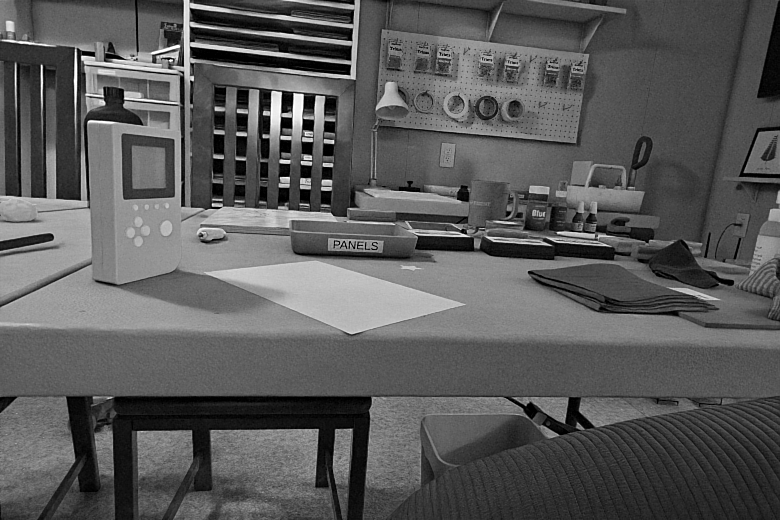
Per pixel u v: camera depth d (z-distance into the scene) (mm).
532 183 2538
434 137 2416
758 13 2463
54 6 2075
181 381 338
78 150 1058
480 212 1031
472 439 1153
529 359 374
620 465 151
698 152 2638
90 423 1183
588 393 388
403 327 370
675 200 2676
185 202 1964
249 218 843
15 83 1027
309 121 2079
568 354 378
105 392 332
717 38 2526
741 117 2526
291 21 1901
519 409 1863
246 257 577
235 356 340
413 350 359
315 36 1916
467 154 2457
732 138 2573
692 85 2557
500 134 2435
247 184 1107
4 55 1017
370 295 452
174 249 478
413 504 166
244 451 1466
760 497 137
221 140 2276
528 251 724
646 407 1966
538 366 377
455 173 2468
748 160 2424
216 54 1966
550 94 2431
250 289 440
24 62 1024
